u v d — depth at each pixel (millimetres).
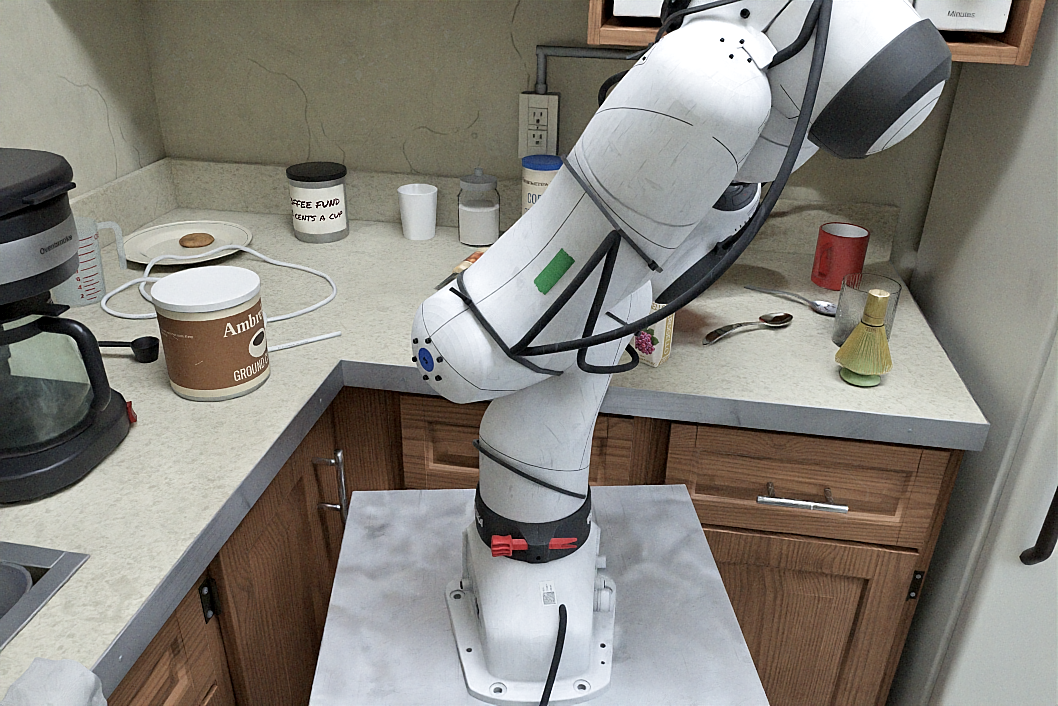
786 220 1535
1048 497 1004
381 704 780
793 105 569
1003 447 1057
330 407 1229
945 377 1133
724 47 536
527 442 773
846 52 530
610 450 1159
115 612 716
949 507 1220
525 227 662
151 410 1014
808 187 1522
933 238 1407
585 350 678
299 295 1336
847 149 562
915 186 1490
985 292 1163
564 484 793
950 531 1207
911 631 1327
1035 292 1008
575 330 673
